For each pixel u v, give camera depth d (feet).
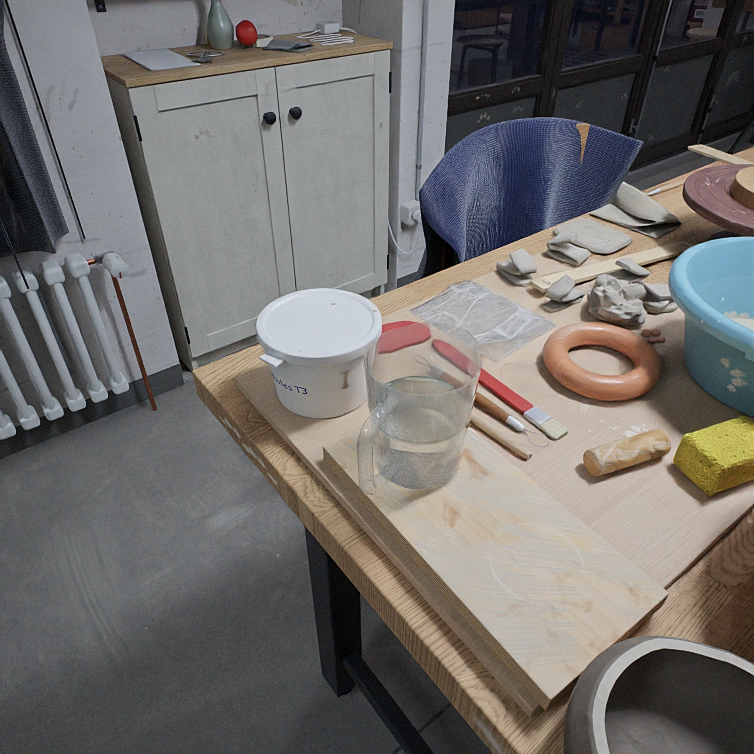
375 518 1.699
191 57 5.236
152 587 4.483
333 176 6.255
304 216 6.249
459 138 7.926
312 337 1.901
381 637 4.184
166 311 6.382
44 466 5.435
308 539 2.948
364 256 7.092
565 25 8.004
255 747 3.641
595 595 1.448
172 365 6.150
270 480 1.995
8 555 4.698
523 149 3.622
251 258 6.135
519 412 2.044
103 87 4.531
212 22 5.370
